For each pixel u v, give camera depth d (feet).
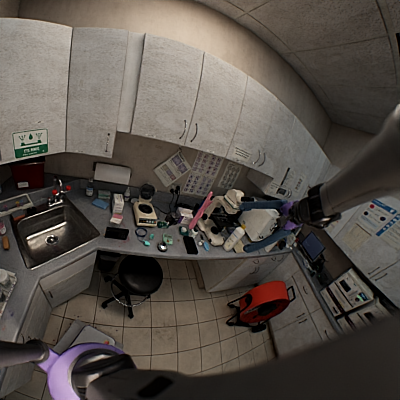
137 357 2.687
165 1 1.525
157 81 2.035
